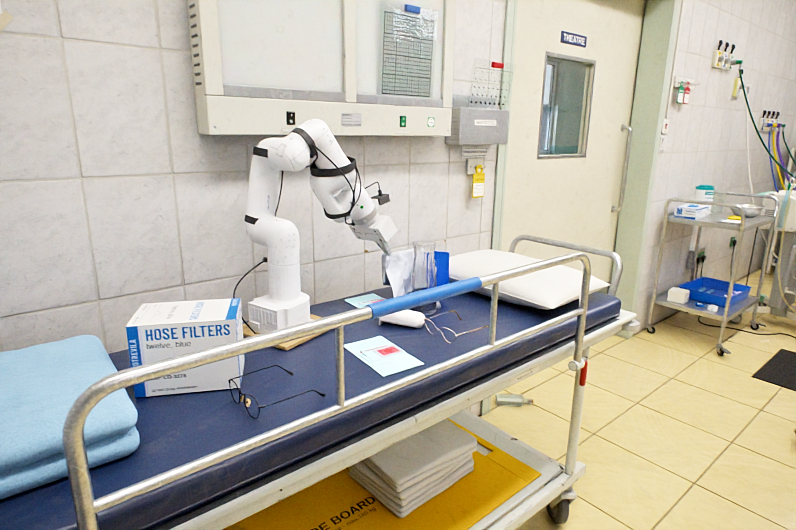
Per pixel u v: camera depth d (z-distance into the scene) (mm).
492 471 1598
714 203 2949
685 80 3069
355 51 1457
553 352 1342
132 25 1160
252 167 1283
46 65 1074
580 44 2581
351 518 1397
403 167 1774
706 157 3569
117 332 1273
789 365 2941
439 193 1916
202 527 779
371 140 1661
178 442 839
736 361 2995
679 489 1910
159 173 1262
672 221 3197
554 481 1583
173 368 645
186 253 1345
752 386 2700
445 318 1411
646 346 3189
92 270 1209
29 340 1154
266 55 1303
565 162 2715
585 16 2564
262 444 841
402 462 1446
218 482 783
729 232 4232
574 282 1502
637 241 3148
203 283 1392
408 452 1485
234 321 980
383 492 1429
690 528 1722
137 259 1269
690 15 2965
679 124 3170
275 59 1320
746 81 3776
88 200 1174
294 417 917
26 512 683
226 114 1255
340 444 935
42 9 1050
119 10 1138
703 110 3370
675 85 2996
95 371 899
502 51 1982
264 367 1110
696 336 3358
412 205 1838
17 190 1085
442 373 1100
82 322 1217
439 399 1097
